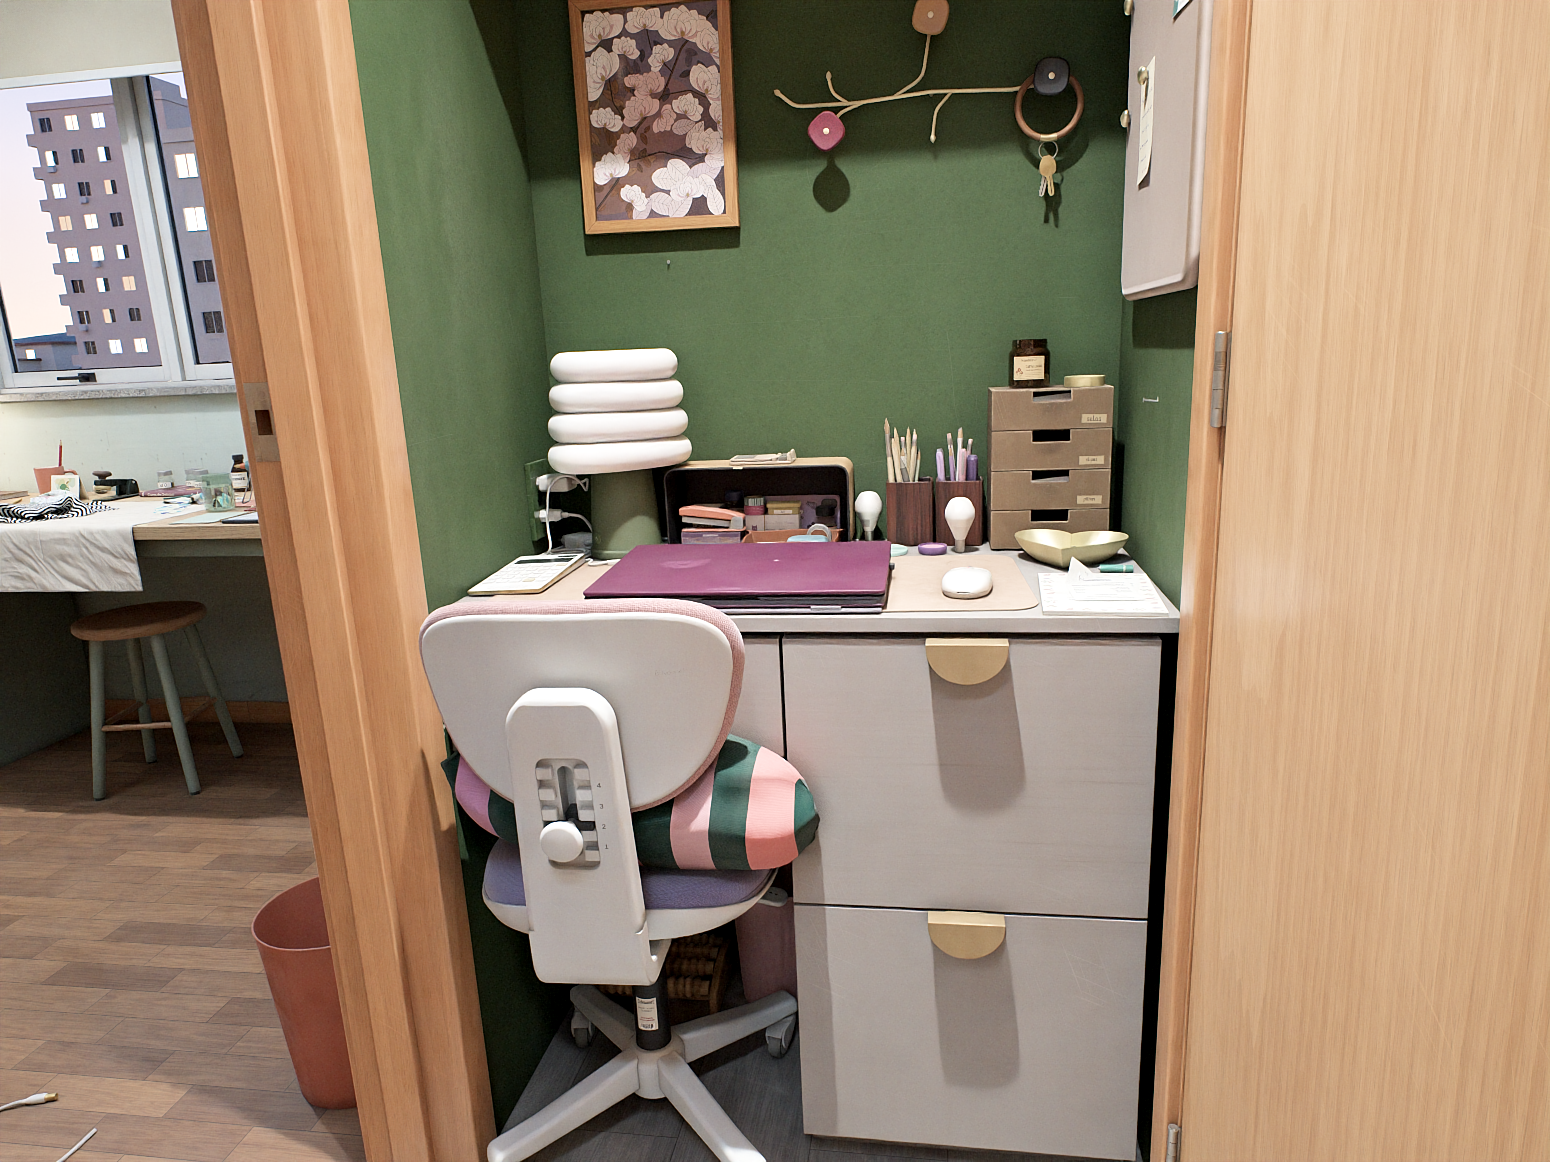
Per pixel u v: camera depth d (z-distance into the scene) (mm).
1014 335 1510
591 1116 1365
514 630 1051
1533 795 457
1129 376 1418
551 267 1593
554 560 1476
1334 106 684
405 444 1169
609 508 1514
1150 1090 1295
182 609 2704
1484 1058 499
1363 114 637
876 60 1448
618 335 1603
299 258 1076
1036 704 1151
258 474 1144
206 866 2264
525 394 1543
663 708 1084
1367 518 633
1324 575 705
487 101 1418
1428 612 555
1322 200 706
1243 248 890
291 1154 1422
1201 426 970
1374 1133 627
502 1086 1453
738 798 1126
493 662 1076
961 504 1449
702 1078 1536
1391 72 597
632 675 1065
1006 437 1439
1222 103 894
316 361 1103
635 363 1429
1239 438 904
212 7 1011
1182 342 1107
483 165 1405
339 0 1043
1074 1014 1239
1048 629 1124
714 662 1077
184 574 3095
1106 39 1397
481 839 1390
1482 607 499
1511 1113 476
